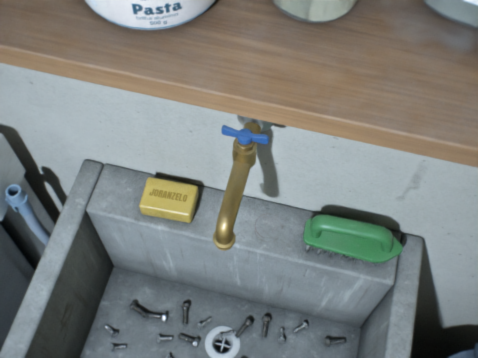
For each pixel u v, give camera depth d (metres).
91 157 1.079
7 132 1.074
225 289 1.235
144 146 0.994
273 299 1.215
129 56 0.423
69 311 1.079
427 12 0.449
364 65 0.424
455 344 1.506
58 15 0.439
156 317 1.233
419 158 0.829
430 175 0.859
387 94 0.413
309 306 1.198
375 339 1.049
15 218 1.147
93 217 1.056
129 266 1.259
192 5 0.420
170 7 0.411
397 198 0.940
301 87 0.414
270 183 0.999
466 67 0.425
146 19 0.417
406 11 0.449
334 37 0.435
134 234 1.080
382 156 0.847
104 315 1.244
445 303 1.279
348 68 0.422
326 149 0.867
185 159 0.998
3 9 0.440
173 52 0.425
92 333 1.226
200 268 1.157
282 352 1.217
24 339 0.931
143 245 1.121
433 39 0.437
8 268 1.146
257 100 0.408
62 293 1.023
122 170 1.073
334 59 0.426
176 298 1.264
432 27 0.442
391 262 1.004
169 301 1.260
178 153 0.986
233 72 0.418
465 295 1.214
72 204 1.040
